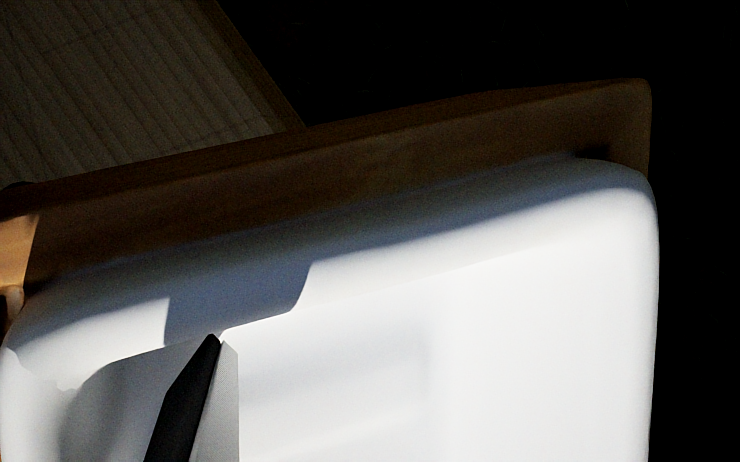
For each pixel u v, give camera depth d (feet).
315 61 3.707
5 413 0.420
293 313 0.553
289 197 0.480
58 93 1.279
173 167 0.504
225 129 1.232
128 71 1.257
